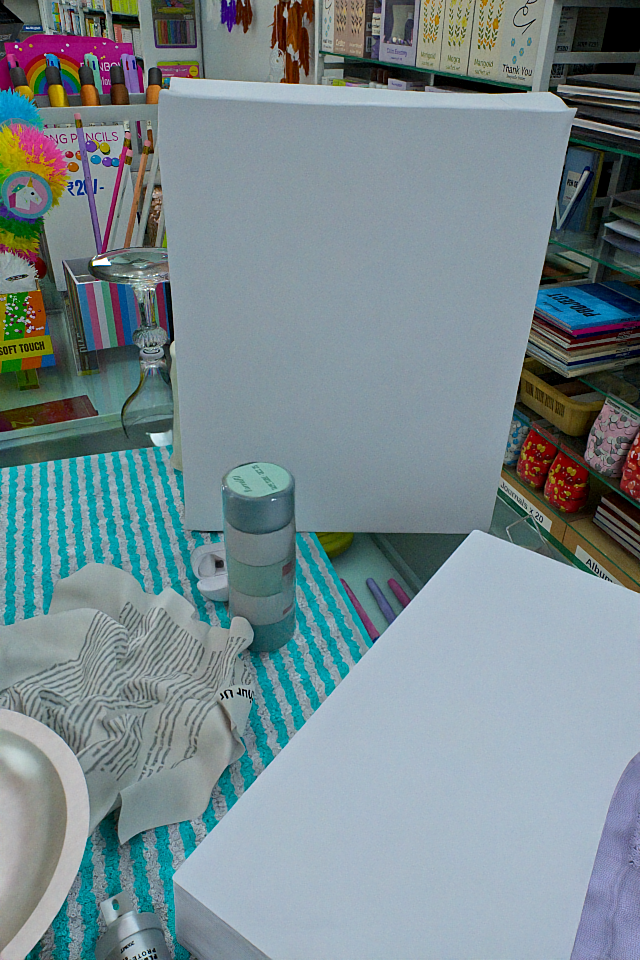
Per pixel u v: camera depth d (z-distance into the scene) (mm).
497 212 453
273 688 454
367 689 389
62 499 618
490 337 499
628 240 1500
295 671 466
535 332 1649
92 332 870
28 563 548
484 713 378
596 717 377
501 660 408
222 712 398
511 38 1585
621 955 279
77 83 1223
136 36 4212
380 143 429
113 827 377
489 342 501
